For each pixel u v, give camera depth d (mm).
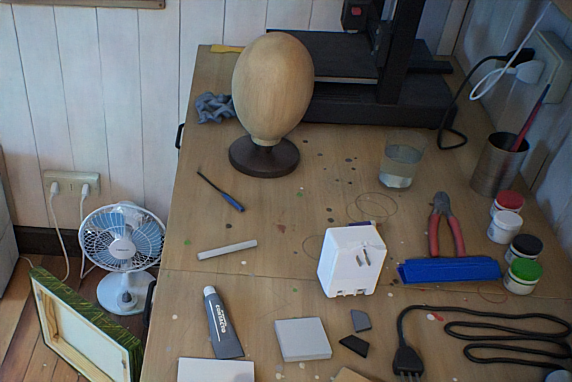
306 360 815
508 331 849
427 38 1528
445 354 822
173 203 1071
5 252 1968
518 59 1057
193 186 1108
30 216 2072
